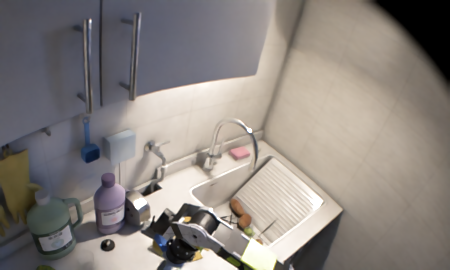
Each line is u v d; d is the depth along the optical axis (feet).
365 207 4.011
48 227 2.885
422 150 2.683
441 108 2.092
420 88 2.206
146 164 3.880
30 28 0.935
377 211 3.841
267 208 4.816
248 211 4.946
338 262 5.031
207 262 3.560
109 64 1.378
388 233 3.825
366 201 3.943
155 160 3.930
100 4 1.038
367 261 4.431
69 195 3.411
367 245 4.297
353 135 3.553
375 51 2.429
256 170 4.991
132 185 4.036
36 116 1.365
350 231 4.492
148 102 3.045
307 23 2.948
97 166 3.353
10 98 1.176
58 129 2.609
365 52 2.565
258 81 3.806
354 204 4.173
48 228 2.897
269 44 3.234
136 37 1.190
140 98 2.932
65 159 2.964
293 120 4.320
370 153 3.465
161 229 2.257
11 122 1.288
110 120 2.936
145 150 3.631
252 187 4.981
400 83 2.424
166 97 3.136
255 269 2.008
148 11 1.199
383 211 3.741
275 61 3.609
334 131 3.798
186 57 1.630
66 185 3.259
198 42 1.567
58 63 1.191
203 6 1.324
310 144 4.316
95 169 3.369
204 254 3.614
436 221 2.950
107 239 3.488
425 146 2.610
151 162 3.911
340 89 3.280
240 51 1.819
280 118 4.512
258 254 2.071
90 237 3.586
